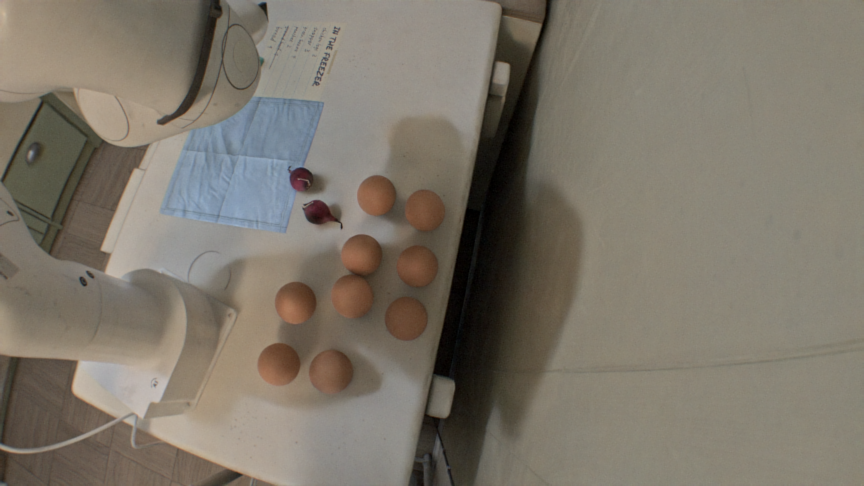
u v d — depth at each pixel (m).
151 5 0.133
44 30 0.098
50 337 0.204
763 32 0.111
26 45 0.097
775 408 0.085
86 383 0.389
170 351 0.339
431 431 1.231
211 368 0.402
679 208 0.165
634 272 0.200
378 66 0.543
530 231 0.516
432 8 0.586
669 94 0.188
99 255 1.383
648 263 0.186
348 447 0.386
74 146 1.385
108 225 1.427
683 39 0.175
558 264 0.353
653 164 0.198
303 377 0.409
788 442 0.076
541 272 0.411
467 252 1.429
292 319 0.388
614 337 0.206
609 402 0.191
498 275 0.733
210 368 0.401
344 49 0.554
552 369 0.301
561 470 0.226
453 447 0.808
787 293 0.091
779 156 0.102
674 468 0.122
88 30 0.111
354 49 0.554
